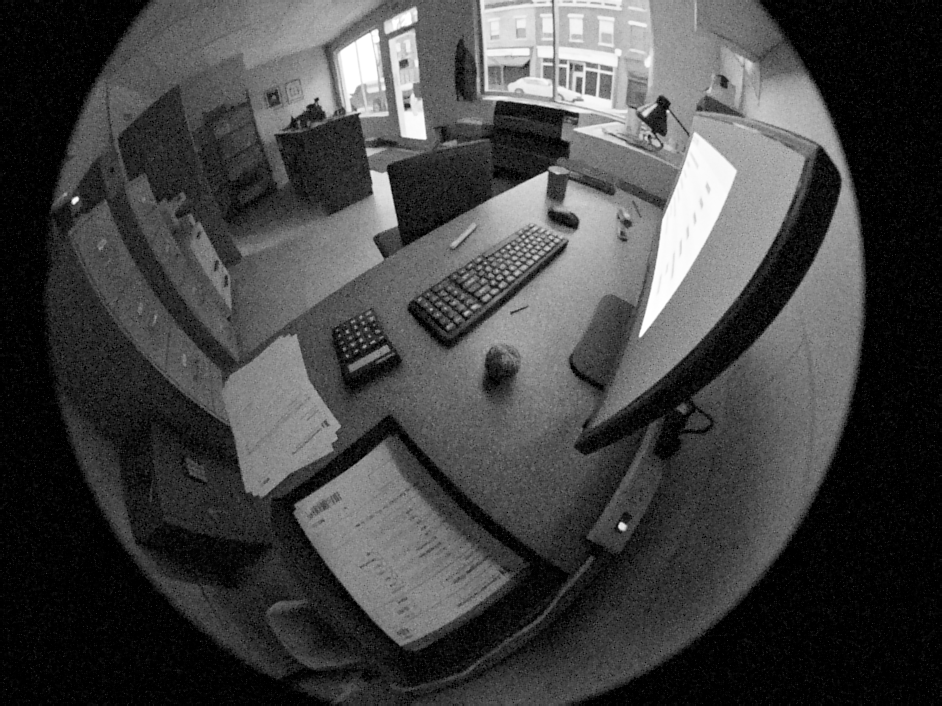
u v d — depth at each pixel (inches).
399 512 10.48
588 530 8.87
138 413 13.43
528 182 37.97
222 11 25.03
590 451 8.23
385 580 7.49
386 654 3.15
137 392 13.59
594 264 23.61
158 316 21.57
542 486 11.30
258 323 59.97
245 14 38.45
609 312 18.74
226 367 44.94
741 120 2.88
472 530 9.68
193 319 34.96
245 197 126.51
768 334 6.93
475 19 75.36
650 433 11.31
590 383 15.34
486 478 12.04
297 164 105.47
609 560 8.96
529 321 19.50
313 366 17.67
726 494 4.31
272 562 19.88
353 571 7.66
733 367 10.24
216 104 86.10
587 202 32.99
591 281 21.99
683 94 41.44
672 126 51.22
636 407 5.52
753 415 5.64
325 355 18.36
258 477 11.03
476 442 13.60
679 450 11.99
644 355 7.19
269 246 89.32
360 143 93.24
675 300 6.46
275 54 118.03
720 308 3.23
